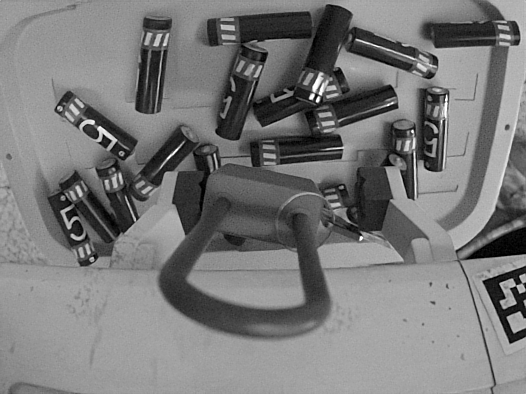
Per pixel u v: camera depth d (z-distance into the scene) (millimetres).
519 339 89
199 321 58
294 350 94
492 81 212
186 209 140
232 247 259
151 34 182
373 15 196
